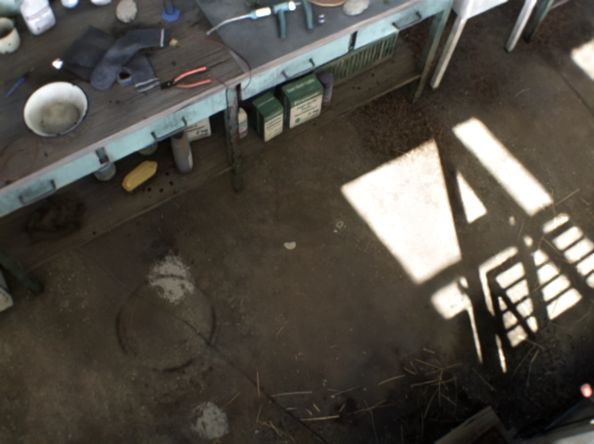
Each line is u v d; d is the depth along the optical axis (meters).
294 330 2.584
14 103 1.970
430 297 2.667
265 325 2.587
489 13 3.341
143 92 2.006
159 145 2.636
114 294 2.610
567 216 2.855
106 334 2.539
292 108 2.562
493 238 2.793
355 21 2.163
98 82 1.996
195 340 2.548
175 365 2.502
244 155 2.634
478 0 2.538
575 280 2.726
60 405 2.412
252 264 2.693
